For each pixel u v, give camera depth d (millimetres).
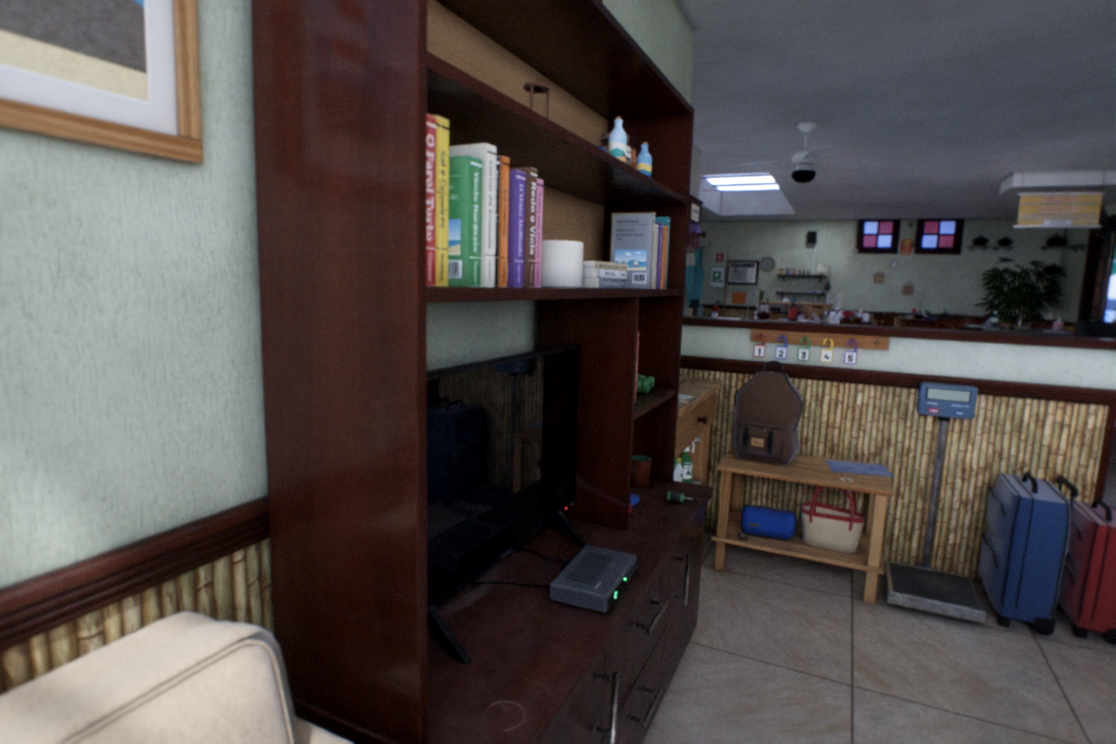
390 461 784
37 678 661
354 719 872
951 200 7901
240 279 855
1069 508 2070
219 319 832
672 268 1913
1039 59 3084
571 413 1527
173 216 762
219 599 863
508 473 1257
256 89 812
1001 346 2404
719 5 2643
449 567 1089
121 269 712
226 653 618
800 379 2747
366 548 821
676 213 1888
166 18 722
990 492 2364
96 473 706
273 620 953
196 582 829
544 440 1399
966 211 8886
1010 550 2138
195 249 792
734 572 2577
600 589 1203
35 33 606
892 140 4894
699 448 2682
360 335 781
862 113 4181
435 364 1287
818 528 2482
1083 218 5736
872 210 9171
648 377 1917
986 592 2351
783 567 2634
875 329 2568
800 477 2410
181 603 811
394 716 835
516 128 998
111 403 714
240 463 881
